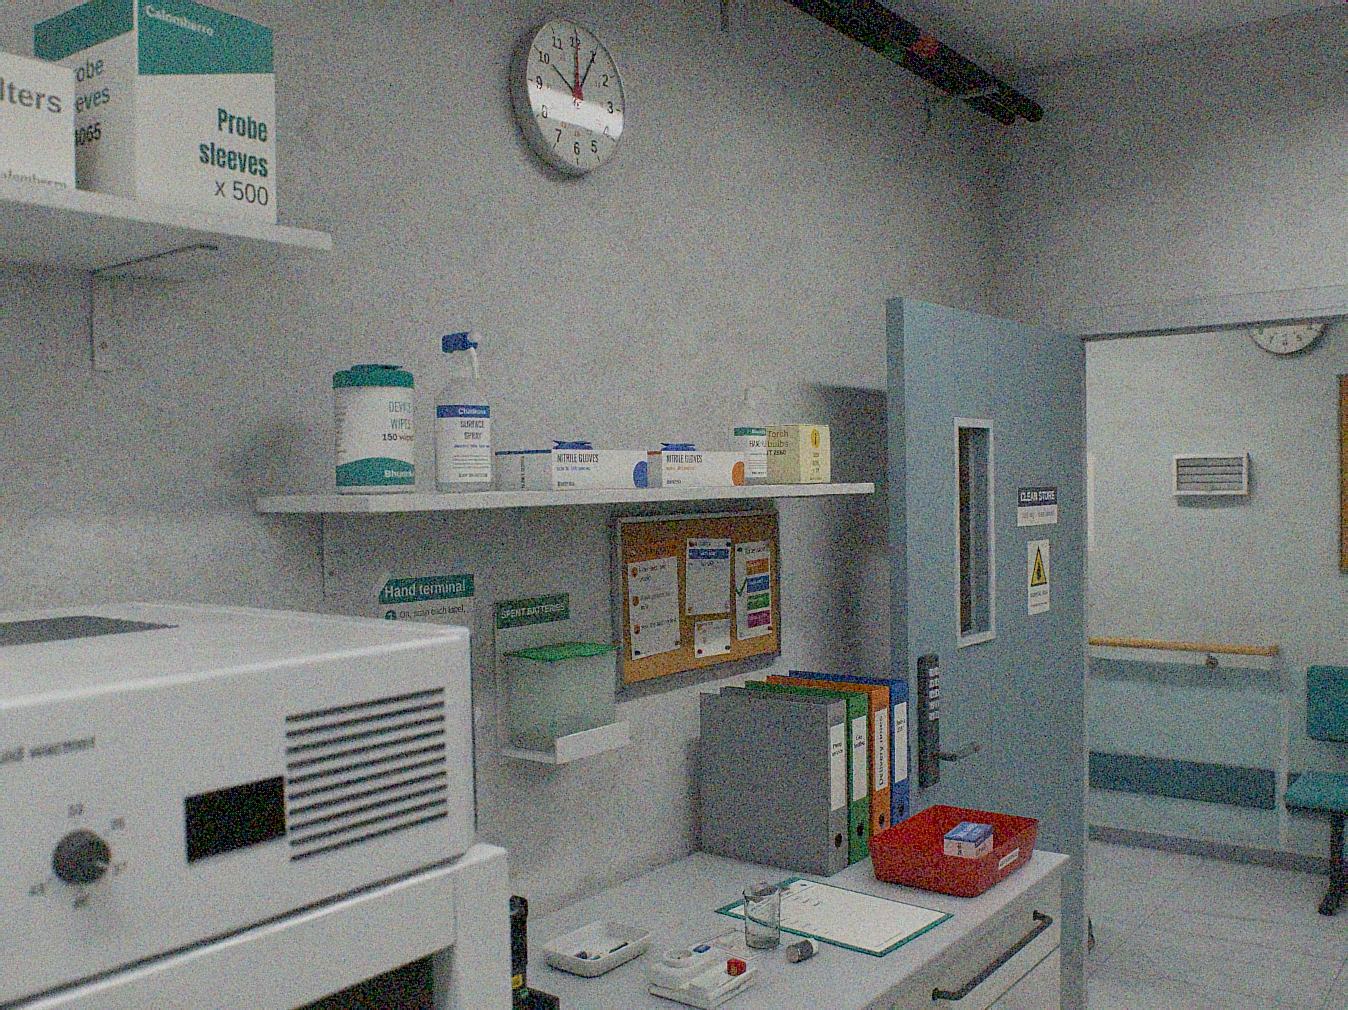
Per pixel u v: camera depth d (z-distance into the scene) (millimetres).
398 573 1851
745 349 2591
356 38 1783
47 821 783
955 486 2807
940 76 3145
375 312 1815
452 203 1935
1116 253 3382
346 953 969
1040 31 3202
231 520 1624
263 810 911
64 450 1444
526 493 1727
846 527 2933
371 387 1612
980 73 3137
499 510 2020
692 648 2418
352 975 973
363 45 1793
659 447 2358
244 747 901
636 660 2280
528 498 1730
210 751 879
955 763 2826
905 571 2644
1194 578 5142
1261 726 4993
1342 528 4779
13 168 1163
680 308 2410
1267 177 3137
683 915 2061
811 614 2806
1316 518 4846
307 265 1719
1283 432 4911
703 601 2446
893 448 2653
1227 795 5068
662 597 2340
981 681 2932
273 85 1390
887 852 2192
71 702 797
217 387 1607
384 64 1824
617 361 2258
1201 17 3100
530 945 1935
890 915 2028
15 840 767
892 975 1790
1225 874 4901
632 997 1731
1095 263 3419
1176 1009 3667
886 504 3094
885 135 3092
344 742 973
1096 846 5331
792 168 2739
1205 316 3232
